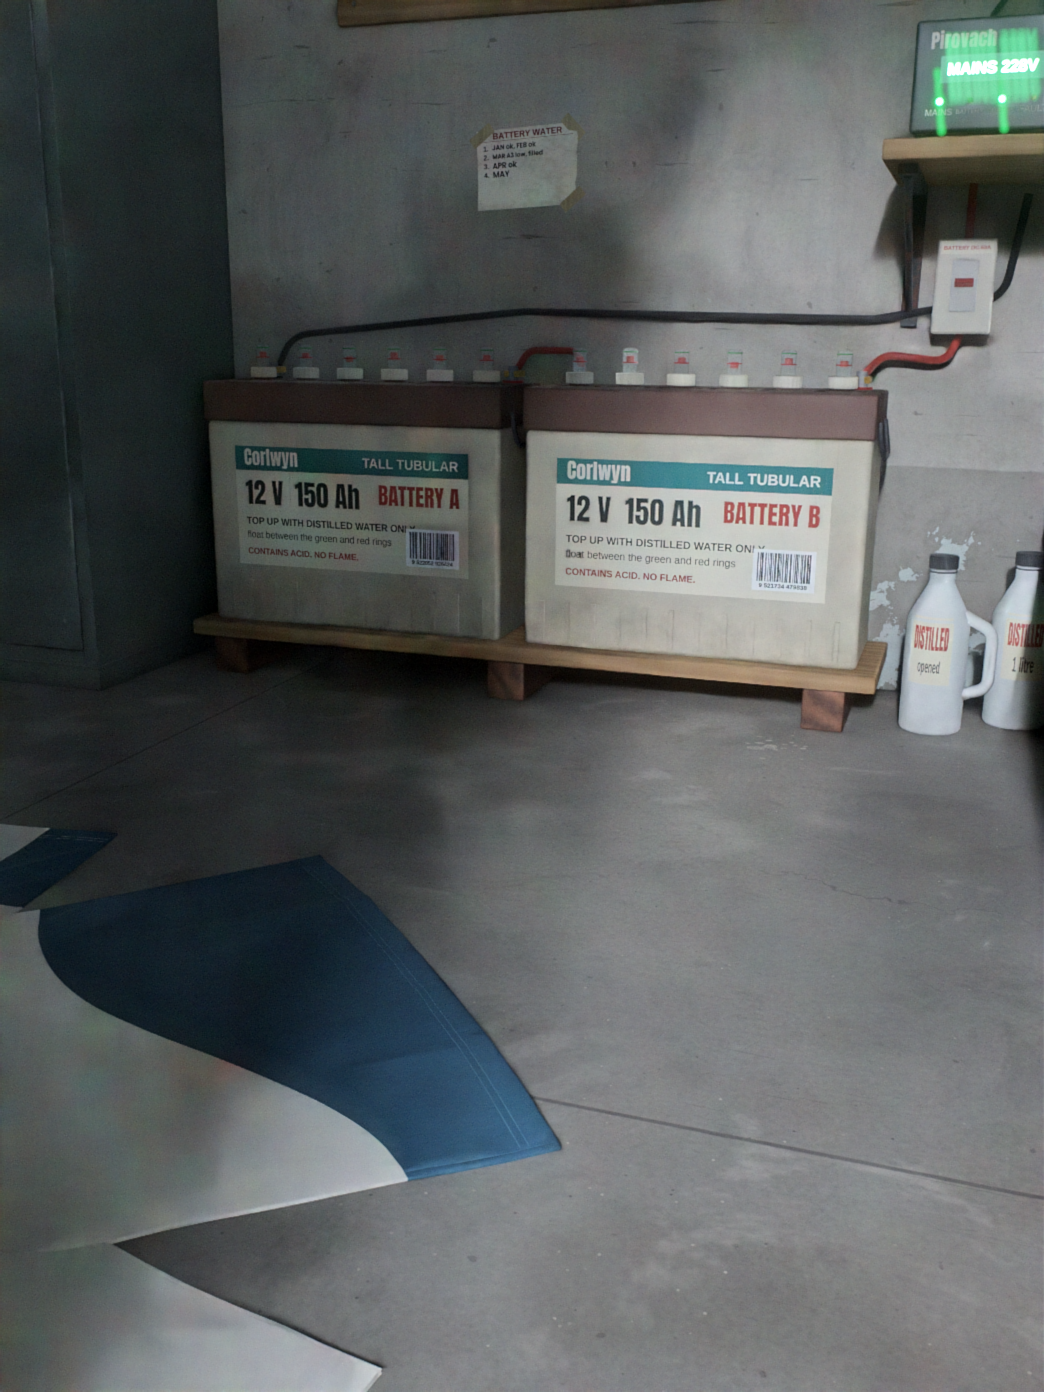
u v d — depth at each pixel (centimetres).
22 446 200.6
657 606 196.2
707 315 205.2
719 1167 90.2
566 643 202.4
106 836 147.4
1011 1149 92.5
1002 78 159.8
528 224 212.7
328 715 196.0
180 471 222.4
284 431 209.0
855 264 198.3
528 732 188.3
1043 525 198.7
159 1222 83.7
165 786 164.9
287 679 216.1
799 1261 81.1
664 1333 75.2
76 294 193.1
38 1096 97.4
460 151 213.4
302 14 216.3
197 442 226.4
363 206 220.9
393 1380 71.7
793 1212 85.7
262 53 220.1
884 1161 91.0
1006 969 118.8
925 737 187.3
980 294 188.1
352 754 177.9
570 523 197.3
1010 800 162.1
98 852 143.9
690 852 145.1
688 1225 84.3
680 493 190.8
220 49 222.3
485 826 152.3
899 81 190.4
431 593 207.3
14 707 198.9
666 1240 82.9
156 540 217.7
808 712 189.9
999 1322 76.2
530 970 118.0
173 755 177.0
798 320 201.2
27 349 196.1
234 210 228.6
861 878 138.5
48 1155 90.4
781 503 186.5
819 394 181.1
